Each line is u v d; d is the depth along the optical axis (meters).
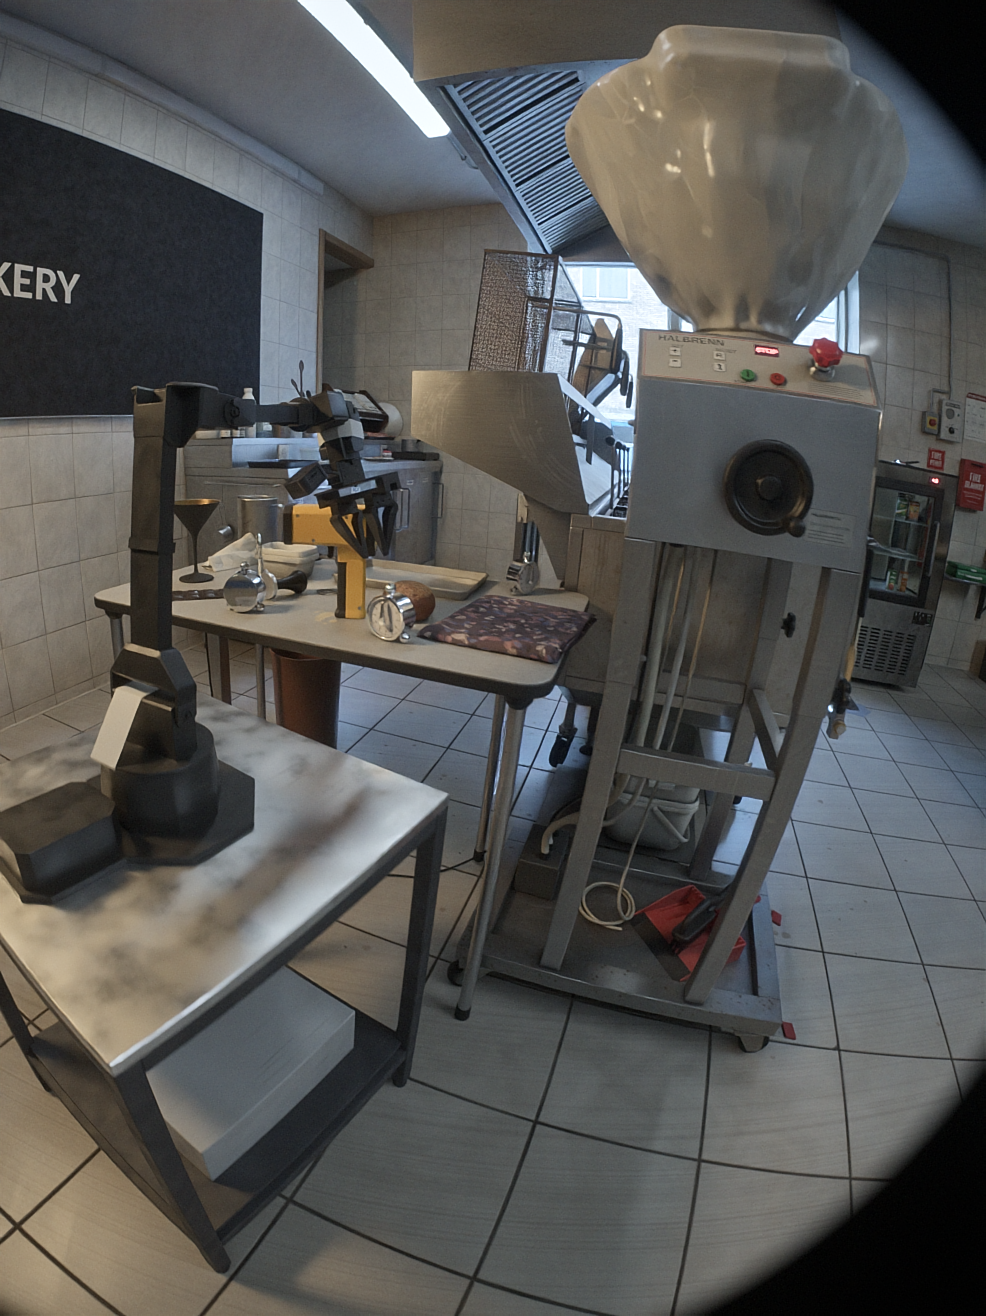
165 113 2.060
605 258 2.619
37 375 1.895
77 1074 0.695
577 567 1.231
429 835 0.657
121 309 2.160
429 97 1.302
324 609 1.059
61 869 0.488
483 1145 0.727
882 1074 0.659
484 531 4.121
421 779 1.848
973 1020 0.673
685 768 0.774
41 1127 0.696
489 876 0.875
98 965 0.409
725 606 1.098
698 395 0.646
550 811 1.471
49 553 2.122
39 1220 0.537
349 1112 0.695
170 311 2.398
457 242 3.644
